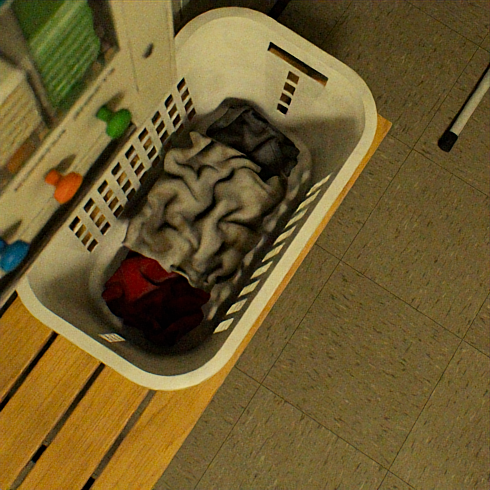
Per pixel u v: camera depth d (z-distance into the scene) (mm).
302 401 2125
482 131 2357
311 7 2404
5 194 997
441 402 2158
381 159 2308
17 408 1636
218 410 2101
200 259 1629
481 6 2457
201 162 1686
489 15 2452
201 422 2090
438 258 2252
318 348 2162
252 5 2086
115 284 1667
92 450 1630
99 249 1706
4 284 1220
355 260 2229
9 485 1603
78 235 1729
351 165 1550
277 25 1607
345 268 2221
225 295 1722
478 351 2200
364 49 2387
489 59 2416
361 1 2424
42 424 1633
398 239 2255
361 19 2410
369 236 2249
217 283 1643
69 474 1616
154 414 1656
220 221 1646
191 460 2067
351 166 1549
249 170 1670
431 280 2235
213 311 1712
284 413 2114
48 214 1251
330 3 2413
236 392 2116
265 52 1664
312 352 2158
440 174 2313
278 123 1826
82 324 1503
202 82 1719
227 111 1758
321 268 2215
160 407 1660
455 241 2269
